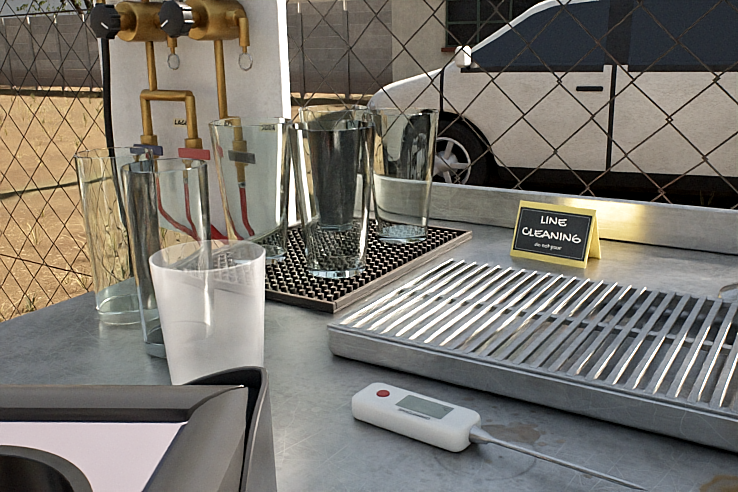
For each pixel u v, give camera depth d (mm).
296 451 457
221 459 156
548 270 796
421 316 598
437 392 529
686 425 451
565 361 513
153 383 551
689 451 448
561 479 422
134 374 567
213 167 1081
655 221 872
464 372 527
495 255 854
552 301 691
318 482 424
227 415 172
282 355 596
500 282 676
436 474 430
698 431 448
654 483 417
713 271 782
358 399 488
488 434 450
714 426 443
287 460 447
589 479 422
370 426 484
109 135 1118
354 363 578
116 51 1131
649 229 878
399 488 417
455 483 421
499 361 514
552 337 609
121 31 1013
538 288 712
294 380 552
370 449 457
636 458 442
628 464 436
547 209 834
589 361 563
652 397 462
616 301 623
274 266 803
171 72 1081
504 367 510
